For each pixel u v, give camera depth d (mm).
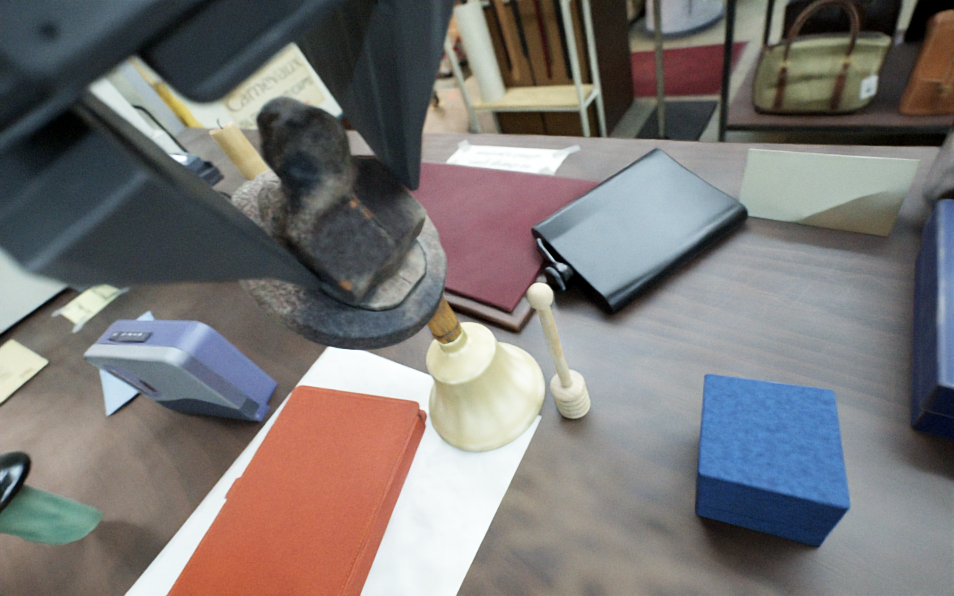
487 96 2068
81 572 313
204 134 1015
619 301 307
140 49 57
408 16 86
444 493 268
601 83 1990
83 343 533
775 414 190
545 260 353
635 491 236
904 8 2110
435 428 295
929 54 1188
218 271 92
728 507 198
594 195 356
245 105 1867
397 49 91
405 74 98
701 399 257
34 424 451
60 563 324
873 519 199
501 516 249
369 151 647
